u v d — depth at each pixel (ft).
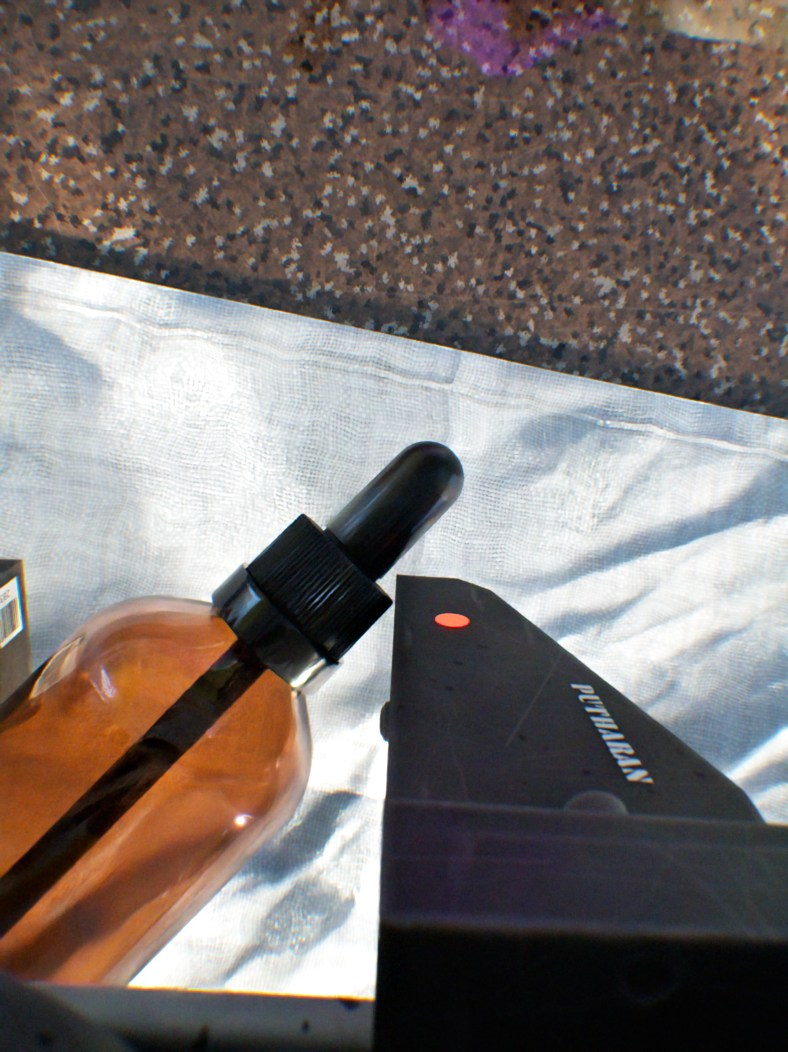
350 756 0.510
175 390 0.488
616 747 0.273
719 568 0.529
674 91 0.512
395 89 0.494
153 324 0.484
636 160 0.512
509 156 0.504
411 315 0.503
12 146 0.474
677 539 0.525
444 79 0.497
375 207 0.497
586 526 0.519
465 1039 0.170
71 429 0.483
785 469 0.529
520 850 0.186
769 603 0.533
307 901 0.513
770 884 0.178
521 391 0.509
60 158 0.477
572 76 0.505
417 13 0.493
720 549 0.529
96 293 0.480
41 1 0.471
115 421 0.485
